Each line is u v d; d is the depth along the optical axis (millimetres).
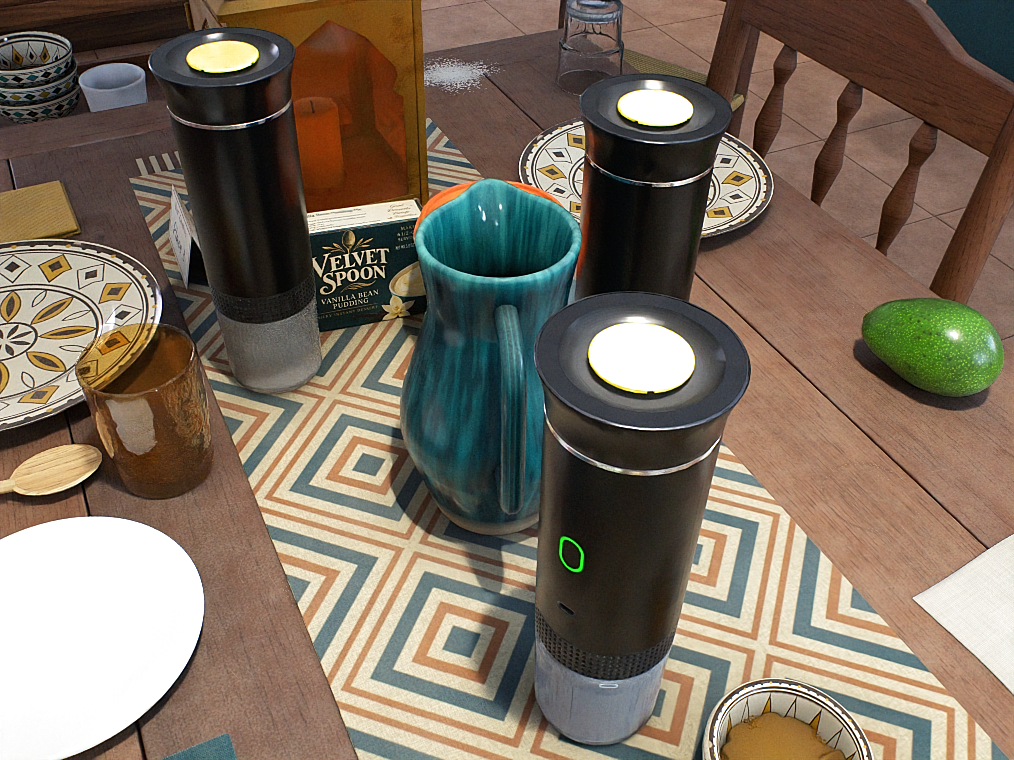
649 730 537
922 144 953
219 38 614
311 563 616
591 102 554
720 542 635
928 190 2423
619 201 555
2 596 586
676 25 3155
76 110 1574
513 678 559
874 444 707
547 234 561
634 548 412
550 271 505
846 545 638
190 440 639
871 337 745
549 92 1116
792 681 523
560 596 452
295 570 612
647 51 3002
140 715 523
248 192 612
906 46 944
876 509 661
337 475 672
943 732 539
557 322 405
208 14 764
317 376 746
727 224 881
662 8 3259
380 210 758
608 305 414
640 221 559
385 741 529
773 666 568
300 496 657
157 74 569
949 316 708
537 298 513
